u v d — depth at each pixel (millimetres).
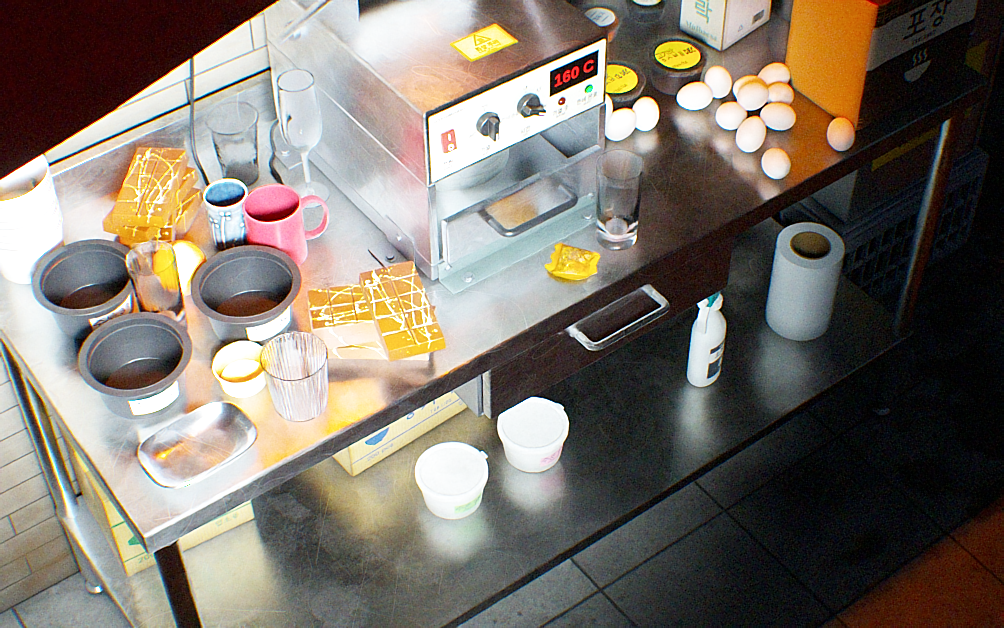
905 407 3116
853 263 3158
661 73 2428
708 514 2934
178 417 1995
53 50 232
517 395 2237
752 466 3014
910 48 2345
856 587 2814
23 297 2148
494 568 2563
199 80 2330
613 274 2175
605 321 2262
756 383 2844
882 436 3063
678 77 2422
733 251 3087
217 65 2334
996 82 3868
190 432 1965
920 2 2284
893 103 2409
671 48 2455
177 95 2321
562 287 2157
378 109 2051
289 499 2663
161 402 1976
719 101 2445
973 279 3371
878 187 3087
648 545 2885
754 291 3009
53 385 2033
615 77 2402
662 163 2340
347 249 2212
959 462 3015
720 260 2358
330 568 2563
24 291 2156
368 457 2691
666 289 2313
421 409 2713
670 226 2243
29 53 229
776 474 3000
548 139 2312
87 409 2004
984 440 3053
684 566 2852
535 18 2091
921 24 2323
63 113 240
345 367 2055
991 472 2996
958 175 3223
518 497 2666
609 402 2814
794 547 2879
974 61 3025
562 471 2705
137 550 2515
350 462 2669
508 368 2182
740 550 2875
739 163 2340
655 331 2936
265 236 2127
